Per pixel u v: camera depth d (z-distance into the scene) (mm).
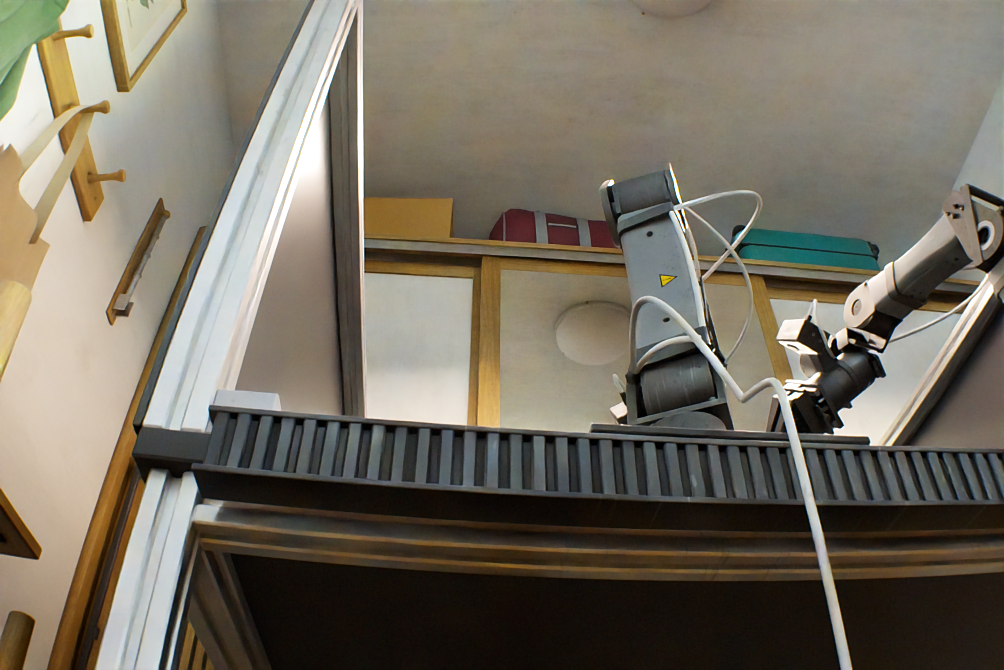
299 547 457
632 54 2347
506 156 2626
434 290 2279
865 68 2324
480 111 2507
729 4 2209
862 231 2793
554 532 456
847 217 2751
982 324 1357
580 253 2332
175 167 2062
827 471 451
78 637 1483
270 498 432
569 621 594
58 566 1464
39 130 1312
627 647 633
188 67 2073
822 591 565
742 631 614
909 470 452
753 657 657
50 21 1027
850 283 2392
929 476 453
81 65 1443
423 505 432
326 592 569
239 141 2592
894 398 2101
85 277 1569
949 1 2127
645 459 446
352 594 569
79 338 1557
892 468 453
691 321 681
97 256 1621
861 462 457
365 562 462
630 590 556
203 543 455
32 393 1361
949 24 2182
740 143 2556
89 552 1568
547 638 619
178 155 2076
